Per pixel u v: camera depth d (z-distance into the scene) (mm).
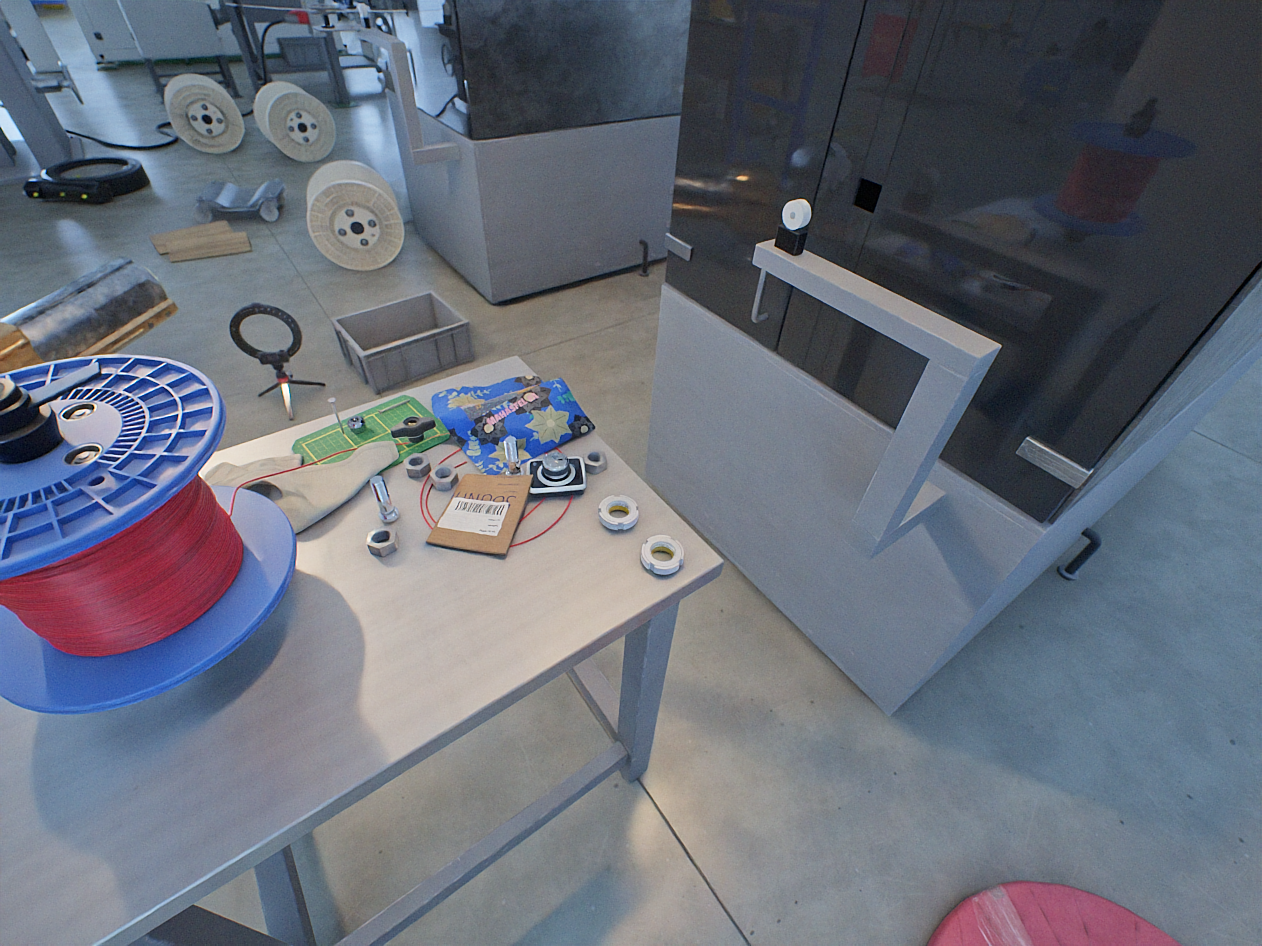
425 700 545
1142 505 1850
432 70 2634
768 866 1091
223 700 536
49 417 420
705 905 1043
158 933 508
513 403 804
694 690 1333
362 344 2226
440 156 2167
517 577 650
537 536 692
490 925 1008
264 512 611
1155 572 1653
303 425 818
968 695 1357
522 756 1211
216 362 2166
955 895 1072
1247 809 1205
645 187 2622
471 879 949
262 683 549
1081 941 999
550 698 1303
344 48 6372
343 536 680
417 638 590
